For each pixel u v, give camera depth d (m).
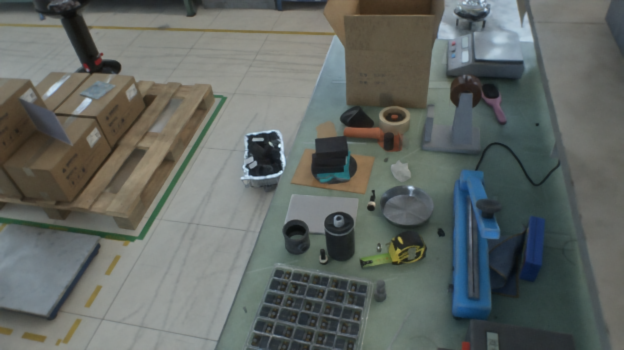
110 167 2.643
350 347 1.041
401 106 1.685
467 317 1.067
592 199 0.542
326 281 1.173
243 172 2.724
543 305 1.091
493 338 0.891
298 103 3.175
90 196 2.485
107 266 2.314
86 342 2.024
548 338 0.883
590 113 0.654
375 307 1.126
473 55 1.771
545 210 1.294
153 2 4.641
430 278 1.170
